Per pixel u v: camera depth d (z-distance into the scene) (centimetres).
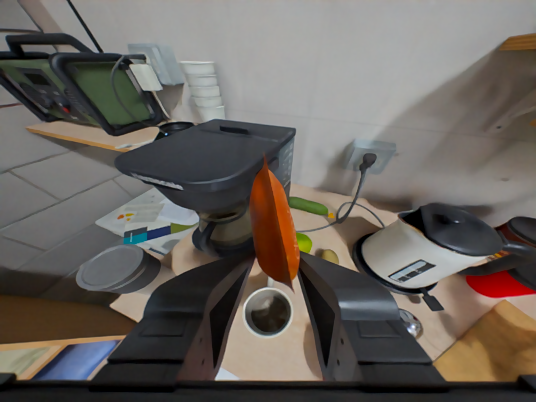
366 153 43.7
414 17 28.3
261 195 9.5
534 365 29.1
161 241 72.8
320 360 7.4
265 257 8.5
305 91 42.3
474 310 35.5
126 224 79.7
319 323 8.0
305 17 32.5
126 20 43.5
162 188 22.4
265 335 25.8
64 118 58.0
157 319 5.5
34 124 59.4
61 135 52.0
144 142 47.7
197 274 7.4
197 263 42.8
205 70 40.5
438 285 39.2
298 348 30.6
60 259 79.4
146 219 82.1
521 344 31.2
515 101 31.8
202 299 5.8
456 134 38.7
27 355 52.8
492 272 32.4
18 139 57.6
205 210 27.3
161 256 102.4
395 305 5.8
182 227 78.6
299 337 31.8
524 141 35.7
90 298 98.0
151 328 5.2
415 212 34.6
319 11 31.3
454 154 42.0
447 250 25.5
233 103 51.4
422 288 35.4
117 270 26.9
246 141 28.2
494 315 34.6
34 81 46.6
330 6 30.4
